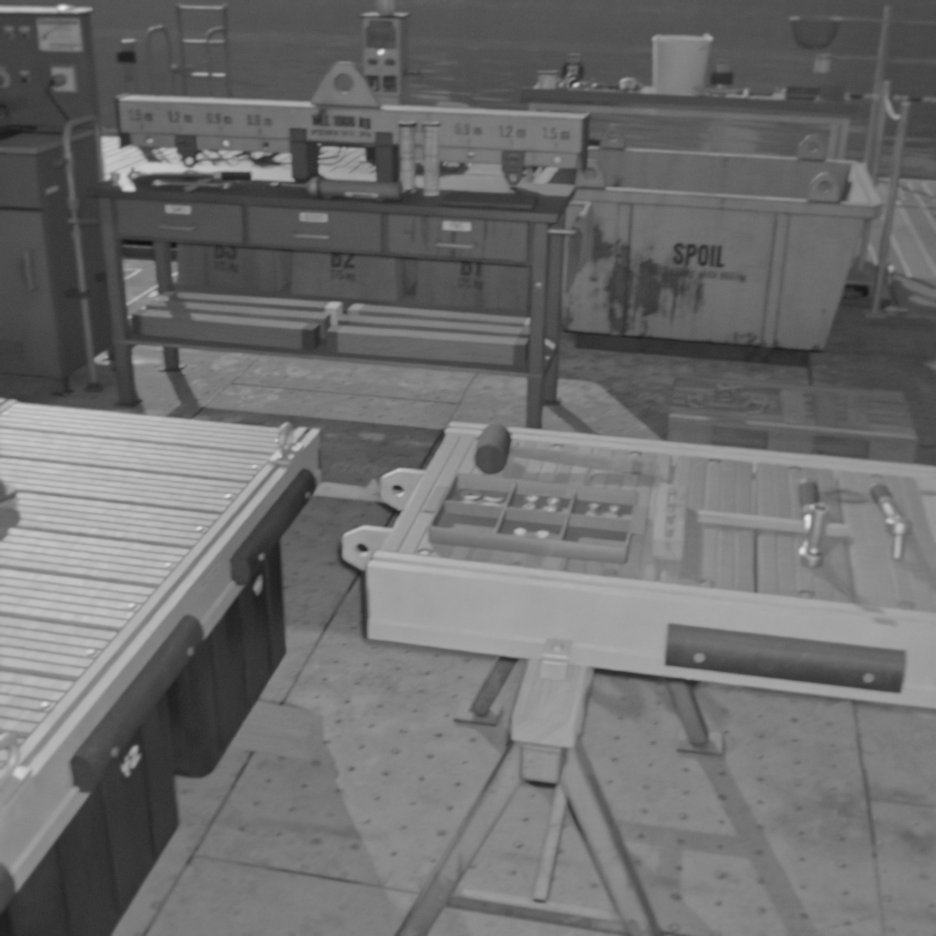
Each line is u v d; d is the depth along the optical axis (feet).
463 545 6.381
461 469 7.275
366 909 7.373
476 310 17.950
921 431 14.392
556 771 5.815
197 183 13.616
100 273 15.489
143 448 8.680
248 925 7.239
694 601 5.908
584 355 16.695
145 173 14.110
